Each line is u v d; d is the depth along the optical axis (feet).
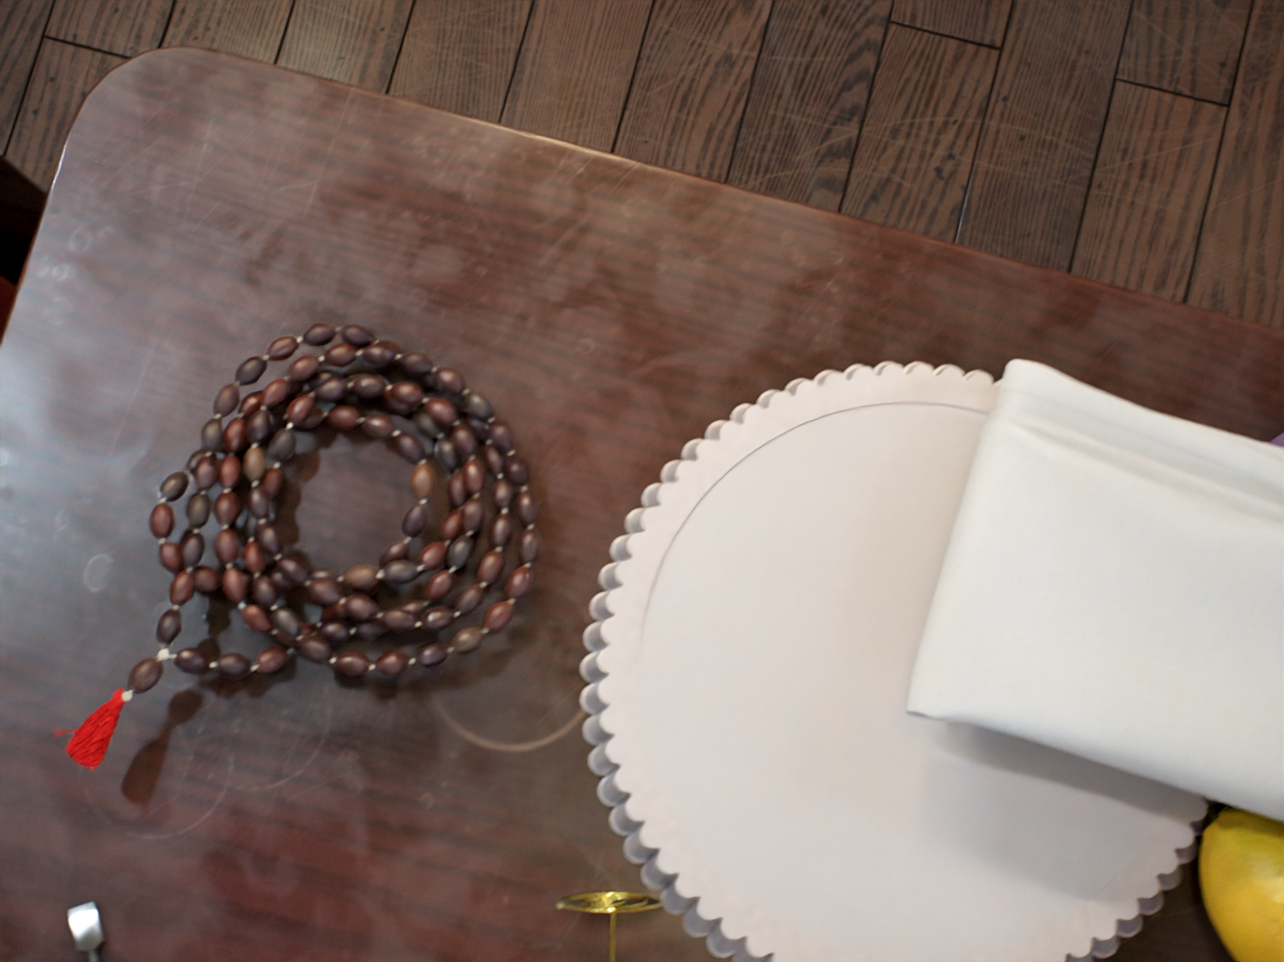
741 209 3.356
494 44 5.620
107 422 3.300
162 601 3.254
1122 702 2.983
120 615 3.250
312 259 3.343
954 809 3.124
